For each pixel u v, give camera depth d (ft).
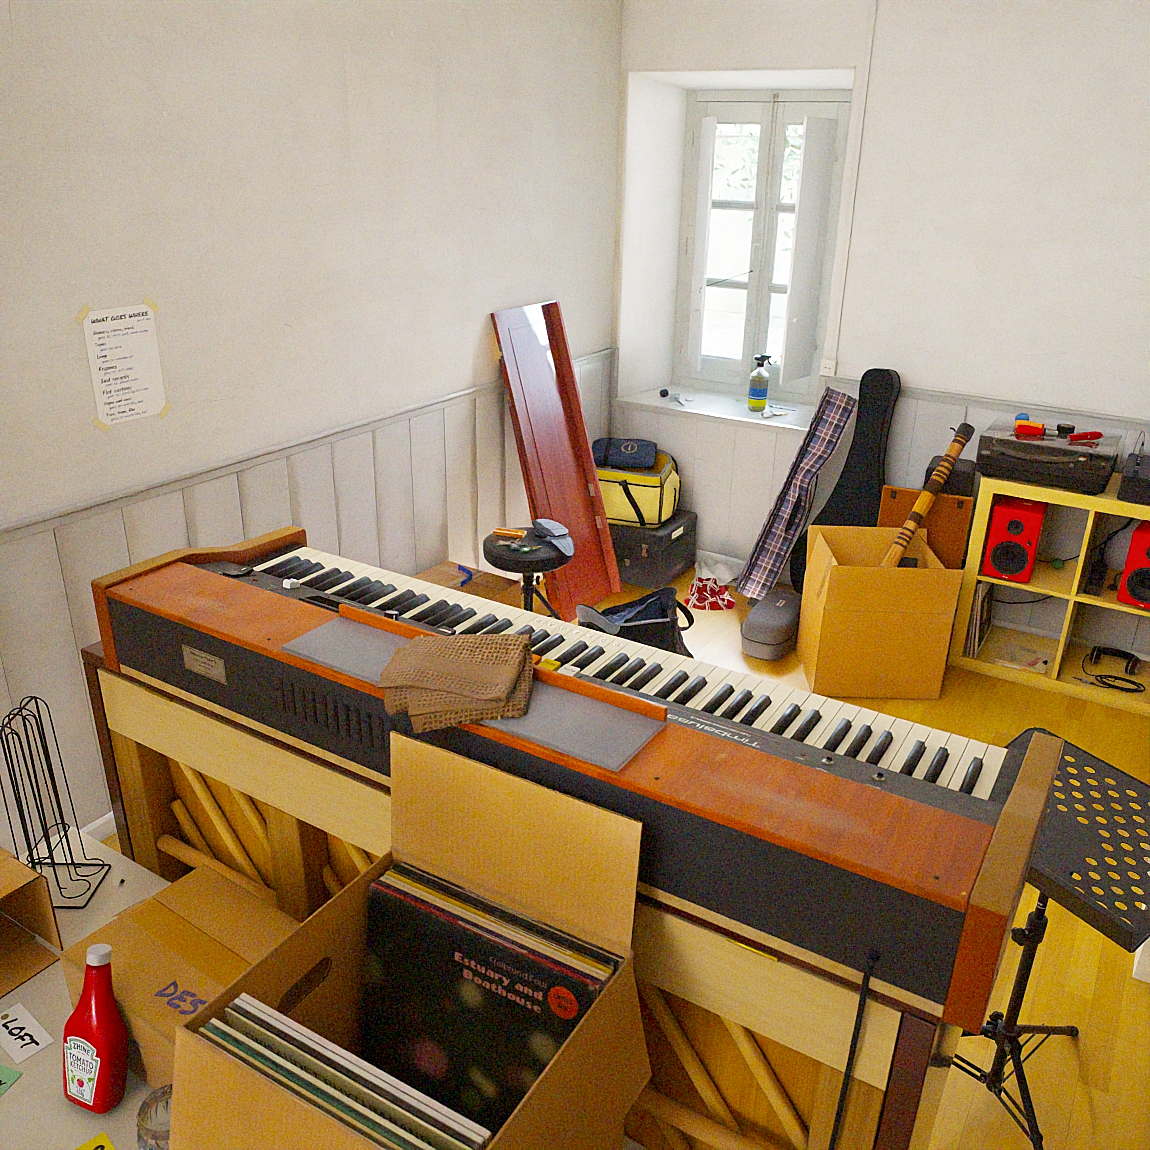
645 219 15.472
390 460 11.893
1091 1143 6.744
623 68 14.304
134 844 5.831
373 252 10.946
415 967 3.903
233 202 9.251
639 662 4.647
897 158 12.802
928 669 12.163
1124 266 11.872
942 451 13.677
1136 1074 7.271
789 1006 3.588
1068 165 11.834
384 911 3.932
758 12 13.097
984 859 3.160
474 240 12.385
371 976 4.037
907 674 12.197
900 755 4.032
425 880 3.977
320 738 4.417
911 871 3.125
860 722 4.262
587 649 4.830
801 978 3.517
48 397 8.142
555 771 3.721
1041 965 8.269
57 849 5.669
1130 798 6.289
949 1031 4.010
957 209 12.630
